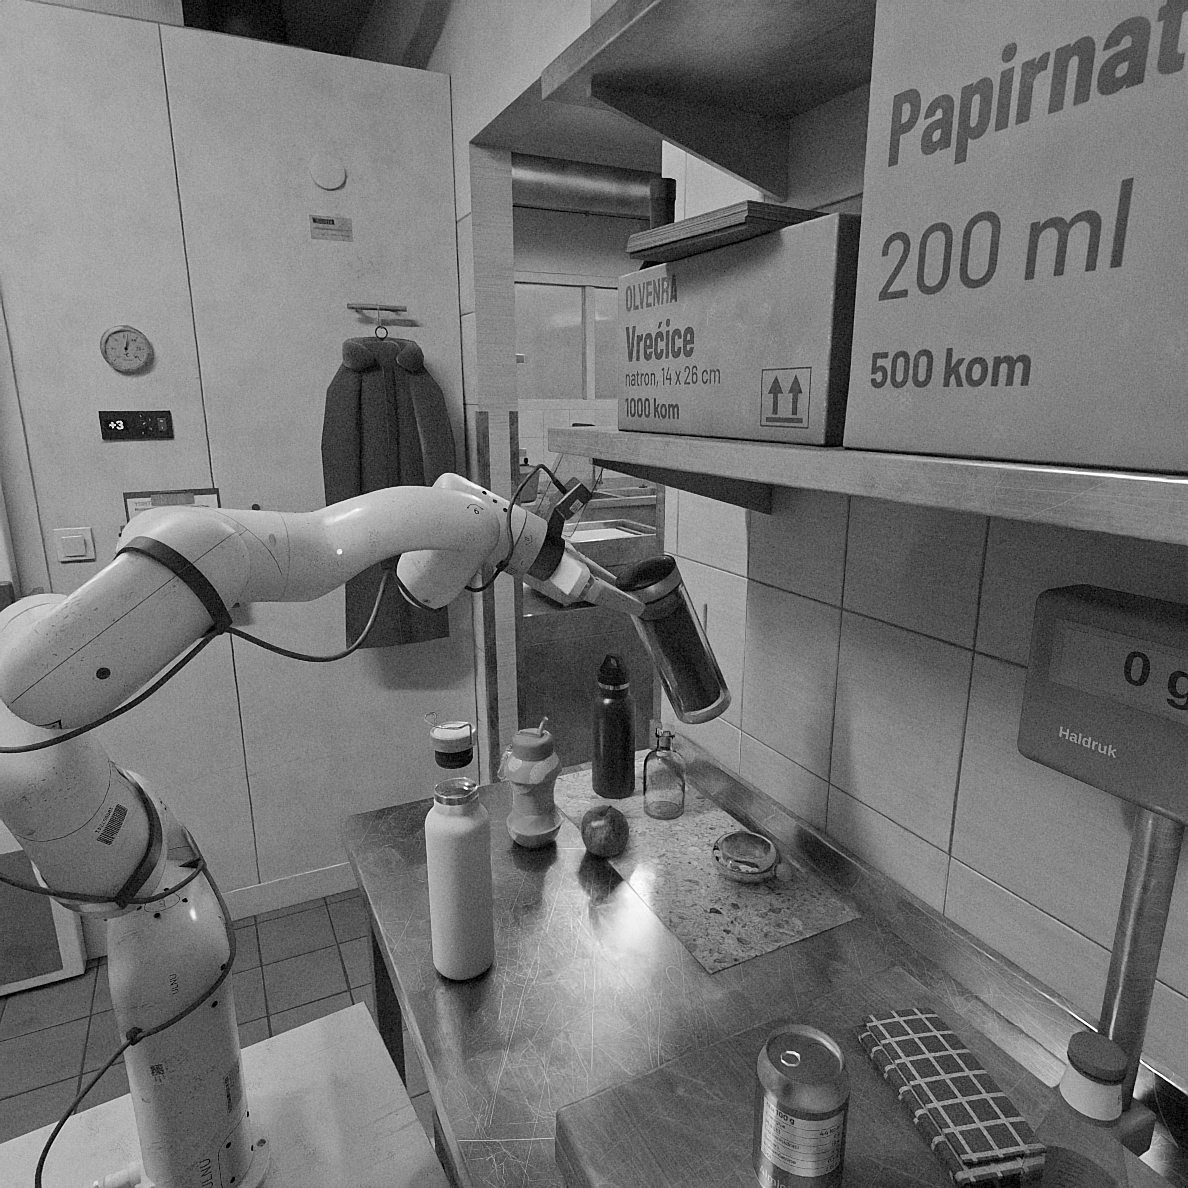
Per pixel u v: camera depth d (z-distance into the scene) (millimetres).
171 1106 718
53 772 621
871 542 992
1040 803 823
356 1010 1012
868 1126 648
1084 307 423
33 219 1852
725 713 1325
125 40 1857
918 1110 643
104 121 1871
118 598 575
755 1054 719
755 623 1223
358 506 743
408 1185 787
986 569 850
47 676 553
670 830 1240
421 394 2228
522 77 1767
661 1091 682
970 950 897
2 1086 1834
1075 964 808
